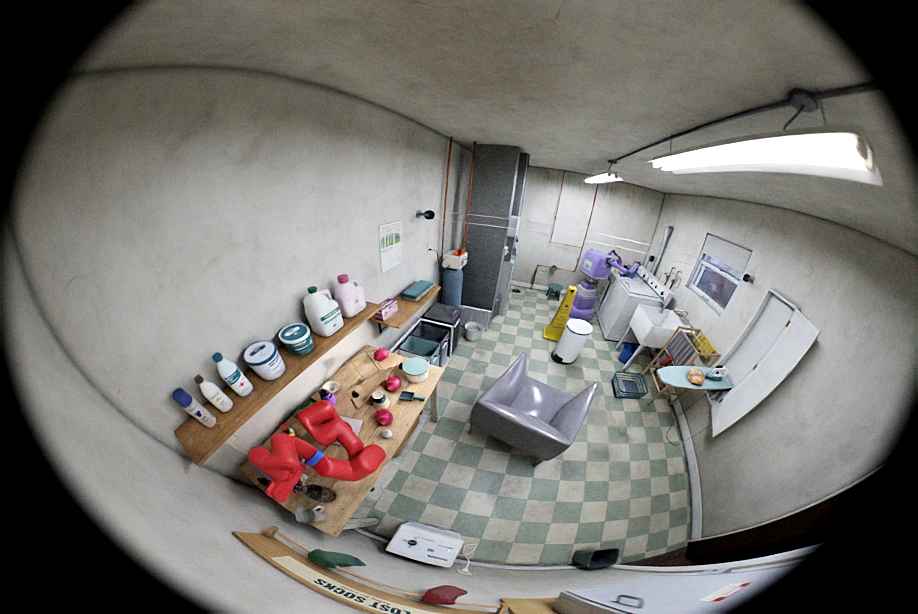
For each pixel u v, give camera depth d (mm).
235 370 507
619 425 1629
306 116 618
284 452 336
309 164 763
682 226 2491
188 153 265
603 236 3731
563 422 1196
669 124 623
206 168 356
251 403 510
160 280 295
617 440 1460
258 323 713
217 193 435
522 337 3060
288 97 485
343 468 443
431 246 2295
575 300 3619
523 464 1339
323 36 232
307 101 574
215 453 338
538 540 601
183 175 286
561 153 2065
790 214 589
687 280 2275
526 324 3370
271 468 281
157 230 258
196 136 258
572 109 839
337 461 455
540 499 992
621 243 3676
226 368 471
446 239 2651
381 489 913
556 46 333
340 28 216
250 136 450
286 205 737
